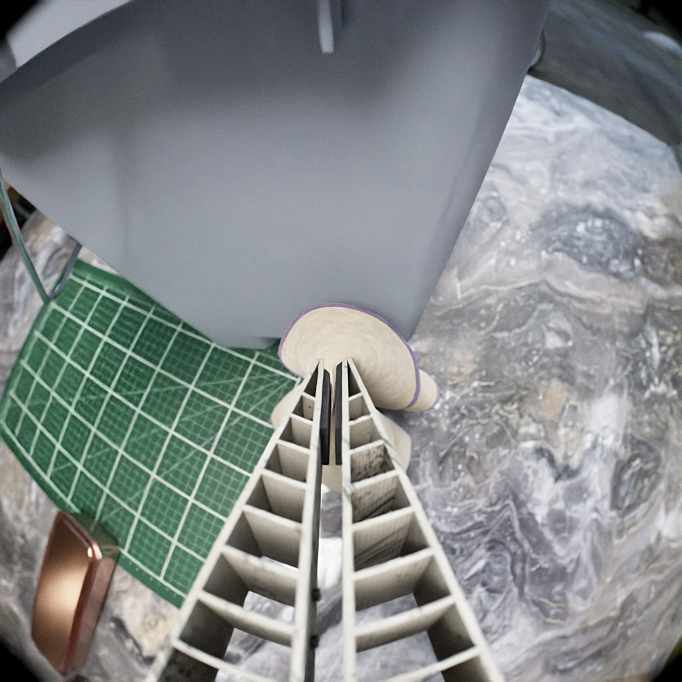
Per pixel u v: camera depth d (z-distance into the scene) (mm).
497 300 333
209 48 58
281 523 55
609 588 211
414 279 168
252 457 287
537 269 345
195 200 117
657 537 221
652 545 219
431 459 281
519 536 248
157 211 123
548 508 255
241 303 215
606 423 277
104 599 231
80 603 195
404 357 154
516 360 309
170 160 96
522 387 299
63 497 272
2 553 236
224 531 53
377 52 60
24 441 296
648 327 311
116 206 117
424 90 69
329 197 114
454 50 56
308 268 166
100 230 134
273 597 58
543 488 262
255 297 204
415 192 108
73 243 410
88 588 203
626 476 254
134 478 281
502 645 207
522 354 311
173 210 123
